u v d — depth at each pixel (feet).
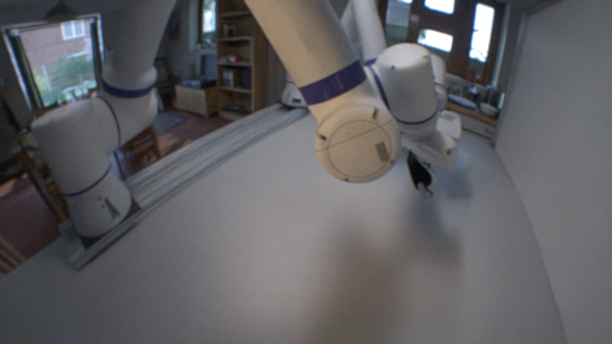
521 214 1.932
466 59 5.767
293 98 3.747
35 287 0.726
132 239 1.395
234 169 2.360
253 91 8.845
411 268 1.452
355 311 1.181
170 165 2.222
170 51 11.812
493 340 0.851
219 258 1.432
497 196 2.237
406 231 1.770
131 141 4.709
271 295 1.248
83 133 0.970
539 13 1.806
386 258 1.536
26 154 2.203
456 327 1.001
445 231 1.764
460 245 1.614
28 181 4.642
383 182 2.355
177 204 1.821
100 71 8.447
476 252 1.531
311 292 1.290
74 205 1.024
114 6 7.364
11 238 2.656
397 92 1.132
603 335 0.450
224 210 1.839
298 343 0.992
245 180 2.216
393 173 2.518
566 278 0.922
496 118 4.414
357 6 2.082
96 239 1.135
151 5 0.964
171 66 12.389
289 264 1.463
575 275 0.843
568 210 1.161
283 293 1.269
